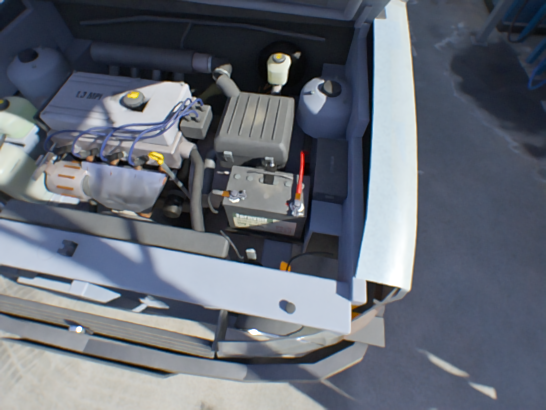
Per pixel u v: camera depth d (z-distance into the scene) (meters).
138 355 0.735
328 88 0.934
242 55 1.276
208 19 1.161
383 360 1.191
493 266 1.388
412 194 0.690
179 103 0.948
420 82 2.106
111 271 0.684
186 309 1.026
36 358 1.217
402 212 0.665
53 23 1.244
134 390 1.152
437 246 1.446
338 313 0.626
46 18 1.209
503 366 1.173
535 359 1.183
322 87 0.946
